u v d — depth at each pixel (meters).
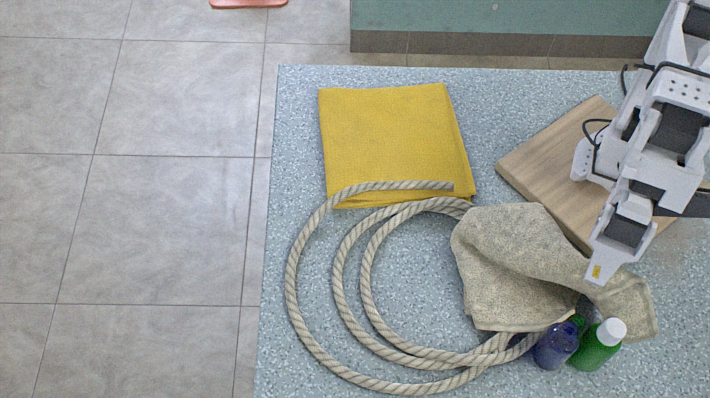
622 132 0.685
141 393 1.539
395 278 0.729
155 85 2.044
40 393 1.532
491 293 0.691
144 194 1.831
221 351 1.599
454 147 0.816
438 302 0.715
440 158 0.806
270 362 0.674
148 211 1.802
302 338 0.680
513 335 0.681
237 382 1.560
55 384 1.544
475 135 0.839
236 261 1.730
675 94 0.526
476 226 0.716
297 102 0.859
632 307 0.633
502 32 2.072
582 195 0.774
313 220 0.748
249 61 2.110
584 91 0.885
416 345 0.677
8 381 1.544
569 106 0.870
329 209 0.752
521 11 1.999
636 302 0.630
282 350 0.681
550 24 2.044
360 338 0.681
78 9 2.211
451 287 0.725
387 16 2.015
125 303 1.658
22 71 2.057
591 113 0.841
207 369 1.574
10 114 1.965
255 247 1.754
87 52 2.109
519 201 0.788
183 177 1.865
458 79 0.889
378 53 2.146
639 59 2.168
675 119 0.520
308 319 0.700
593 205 0.767
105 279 1.691
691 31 0.588
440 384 0.656
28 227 1.764
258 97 2.031
